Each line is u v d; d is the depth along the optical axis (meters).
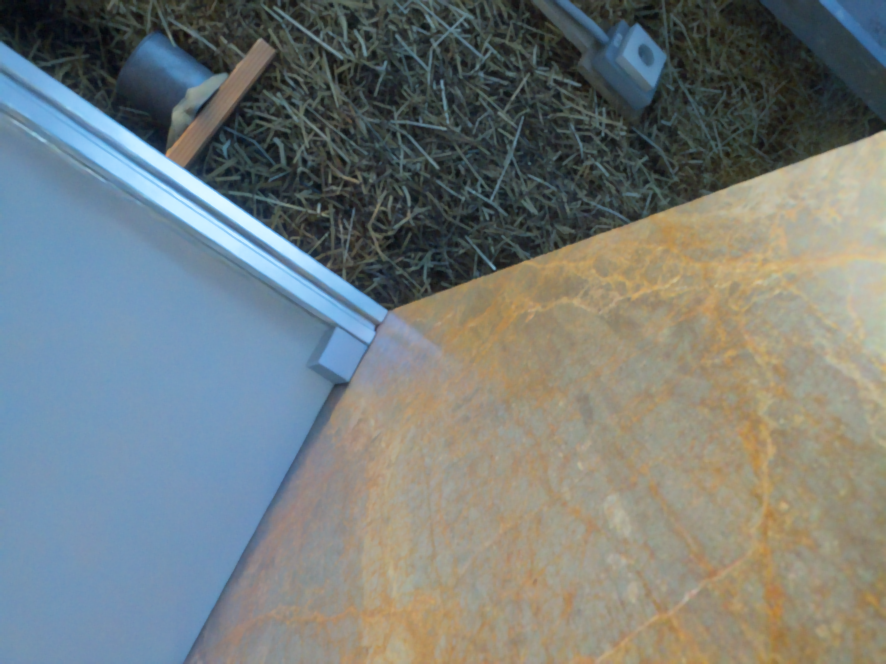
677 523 0.189
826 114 1.364
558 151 1.052
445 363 0.399
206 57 0.804
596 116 1.024
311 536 0.415
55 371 0.460
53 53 0.861
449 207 0.931
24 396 0.447
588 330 0.289
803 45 1.275
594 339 0.281
